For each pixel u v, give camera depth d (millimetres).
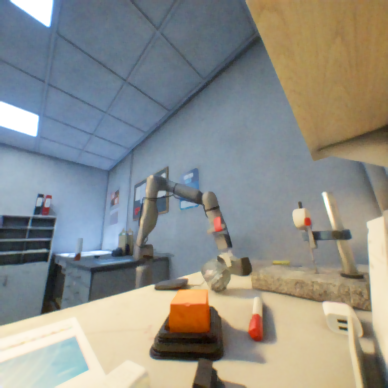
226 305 338
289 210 984
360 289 286
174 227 1724
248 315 289
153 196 827
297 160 999
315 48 293
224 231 698
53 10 1125
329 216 387
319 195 892
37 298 2194
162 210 1914
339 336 216
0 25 1195
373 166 731
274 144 1118
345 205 811
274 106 1164
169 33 1303
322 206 875
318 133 544
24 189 2600
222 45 1404
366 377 143
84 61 1467
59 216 2853
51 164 2937
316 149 647
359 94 396
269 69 1243
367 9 243
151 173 2279
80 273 1386
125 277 1337
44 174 2831
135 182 2602
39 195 2494
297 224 423
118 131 2412
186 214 1626
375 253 146
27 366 190
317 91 382
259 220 1102
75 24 1216
